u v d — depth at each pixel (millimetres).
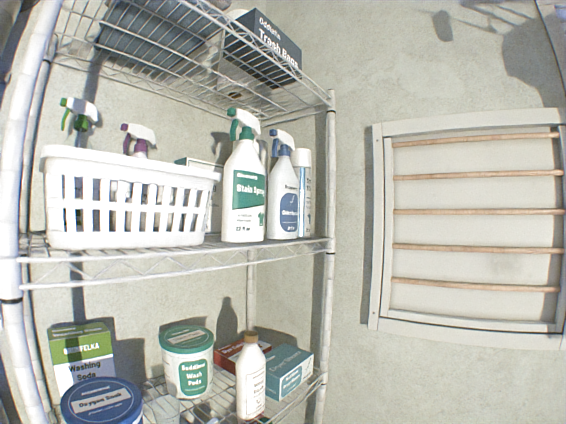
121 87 580
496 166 506
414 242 640
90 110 458
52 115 445
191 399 549
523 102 454
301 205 716
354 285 751
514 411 399
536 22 393
